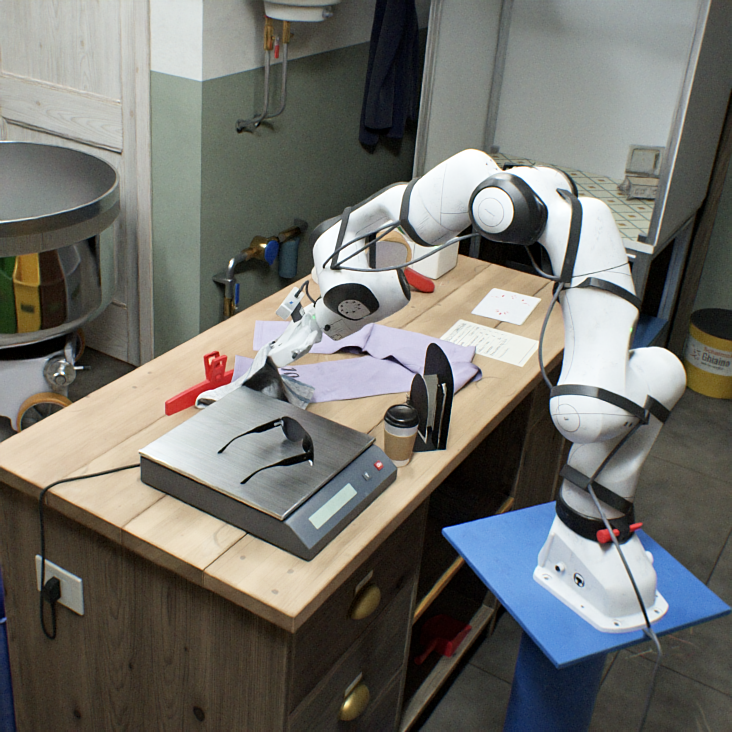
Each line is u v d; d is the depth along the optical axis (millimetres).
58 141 3714
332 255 1743
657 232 3307
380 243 2505
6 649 2090
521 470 2456
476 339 2372
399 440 1831
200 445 1770
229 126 3350
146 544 1638
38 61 3629
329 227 1823
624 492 1547
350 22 3804
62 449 1856
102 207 3118
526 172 1513
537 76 4032
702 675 2604
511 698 1804
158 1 3147
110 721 1936
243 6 3229
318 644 1678
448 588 2698
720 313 4032
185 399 2000
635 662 2631
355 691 1884
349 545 1655
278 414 1880
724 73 3465
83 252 3098
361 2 3829
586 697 1717
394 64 3912
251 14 3276
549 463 2717
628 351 1468
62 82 3598
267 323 2376
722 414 3839
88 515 1700
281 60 3494
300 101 3670
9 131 3845
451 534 1731
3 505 1884
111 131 3529
